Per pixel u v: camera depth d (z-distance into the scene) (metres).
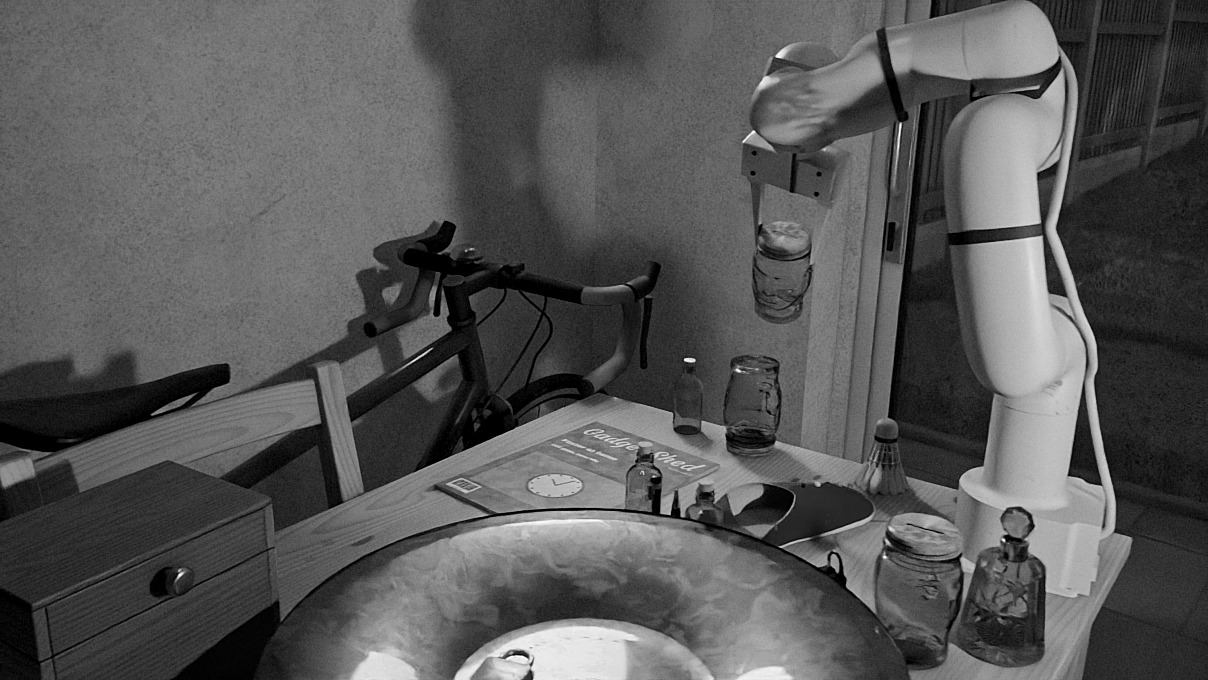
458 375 2.003
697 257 2.062
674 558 0.969
